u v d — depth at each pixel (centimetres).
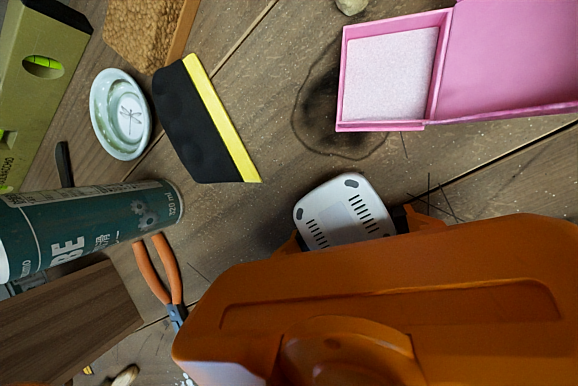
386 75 14.0
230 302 12.2
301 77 16.7
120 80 21.7
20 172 34.8
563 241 7.5
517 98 9.5
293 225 19.9
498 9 9.7
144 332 33.7
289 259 13.4
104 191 17.7
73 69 25.6
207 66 19.4
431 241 10.0
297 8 15.8
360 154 16.4
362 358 7.0
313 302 10.0
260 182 20.2
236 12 17.4
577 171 12.4
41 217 13.7
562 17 8.3
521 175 13.3
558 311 6.1
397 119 14.4
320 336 6.9
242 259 23.1
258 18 17.0
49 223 13.9
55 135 30.5
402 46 13.4
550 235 7.9
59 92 27.1
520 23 9.2
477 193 14.3
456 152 14.3
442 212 15.3
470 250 8.7
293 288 11.0
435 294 8.0
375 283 9.2
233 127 19.2
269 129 18.7
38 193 14.6
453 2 12.7
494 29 9.9
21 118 27.4
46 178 34.0
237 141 19.0
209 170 19.1
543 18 8.7
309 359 7.8
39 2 19.5
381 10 14.0
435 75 12.4
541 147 12.7
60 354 24.7
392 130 15.1
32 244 13.1
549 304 6.3
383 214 13.8
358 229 14.6
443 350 6.2
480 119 10.0
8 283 37.8
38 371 23.0
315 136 17.4
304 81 16.7
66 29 22.0
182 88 18.8
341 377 7.4
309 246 16.3
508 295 7.0
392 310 8.1
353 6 13.8
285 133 18.2
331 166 17.4
